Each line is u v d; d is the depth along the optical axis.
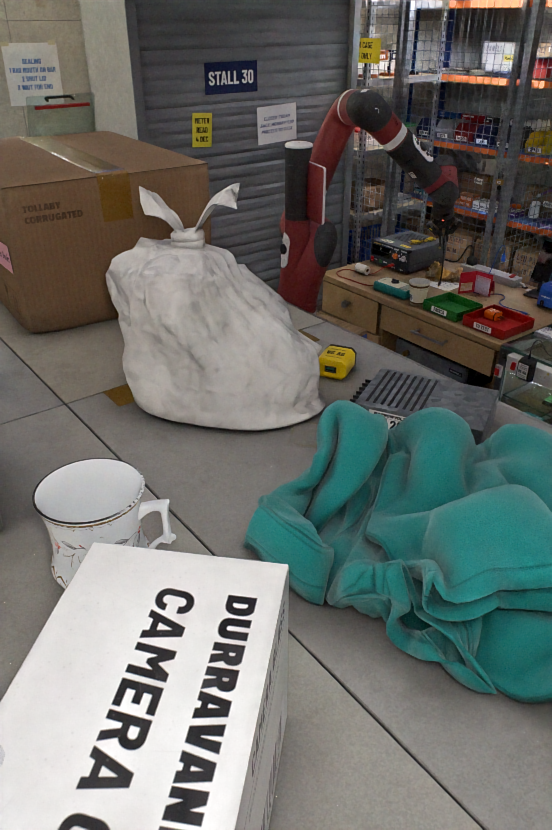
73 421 0.794
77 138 1.237
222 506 0.655
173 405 0.771
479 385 2.393
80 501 0.550
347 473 0.578
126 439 0.760
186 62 3.596
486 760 0.430
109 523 0.484
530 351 2.017
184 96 3.666
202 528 0.627
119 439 0.760
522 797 0.409
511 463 0.595
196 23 3.547
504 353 2.152
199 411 0.765
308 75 4.081
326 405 0.823
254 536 0.522
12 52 3.517
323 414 0.621
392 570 0.476
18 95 3.618
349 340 0.987
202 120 3.776
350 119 2.039
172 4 3.438
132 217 1.004
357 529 0.583
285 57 3.940
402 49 4.007
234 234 4.211
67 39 3.650
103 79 3.651
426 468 0.583
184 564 0.385
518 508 0.495
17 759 0.285
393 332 2.537
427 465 0.583
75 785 0.275
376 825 0.396
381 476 0.597
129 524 0.503
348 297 2.681
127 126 3.601
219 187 4.012
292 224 2.039
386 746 0.439
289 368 0.755
